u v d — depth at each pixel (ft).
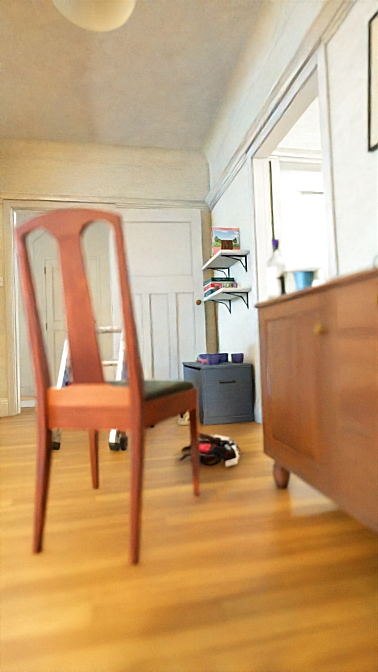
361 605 2.727
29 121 10.652
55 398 3.785
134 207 12.476
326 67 5.891
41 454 3.733
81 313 3.574
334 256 5.791
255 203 9.076
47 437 3.781
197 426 4.801
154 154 12.571
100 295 17.185
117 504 4.658
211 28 7.755
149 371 12.103
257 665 2.253
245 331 10.000
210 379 9.150
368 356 2.962
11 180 11.771
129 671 2.245
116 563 3.378
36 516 3.638
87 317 3.567
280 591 2.915
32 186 11.892
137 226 12.265
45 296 16.685
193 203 12.793
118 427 3.603
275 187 9.607
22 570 3.325
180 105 10.197
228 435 7.969
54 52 8.223
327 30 5.735
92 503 4.717
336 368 3.397
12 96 9.585
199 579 3.103
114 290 12.066
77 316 3.591
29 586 3.096
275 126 7.822
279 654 2.327
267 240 9.144
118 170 12.465
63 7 5.064
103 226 17.334
